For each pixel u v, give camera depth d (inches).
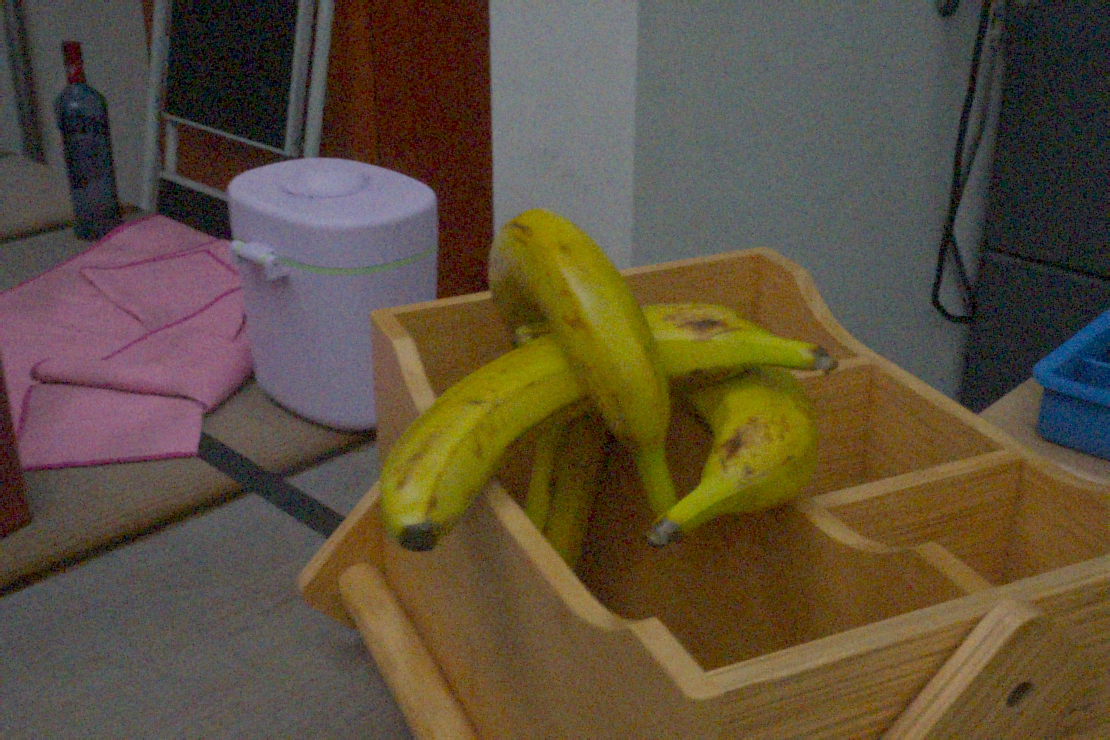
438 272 89.68
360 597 21.94
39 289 38.88
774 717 12.99
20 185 48.10
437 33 83.63
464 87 86.60
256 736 21.53
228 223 84.33
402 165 84.27
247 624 24.25
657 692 13.16
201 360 32.74
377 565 22.91
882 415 20.78
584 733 15.24
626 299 16.65
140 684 22.72
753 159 35.16
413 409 19.48
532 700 16.75
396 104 82.49
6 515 26.81
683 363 17.57
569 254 17.03
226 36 82.59
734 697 12.65
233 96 82.70
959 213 44.99
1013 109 43.38
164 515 27.66
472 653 18.83
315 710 22.10
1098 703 15.12
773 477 16.09
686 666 12.91
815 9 35.27
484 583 17.75
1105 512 16.81
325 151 85.10
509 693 17.57
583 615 14.71
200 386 31.69
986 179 45.76
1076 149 42.35
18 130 91.08
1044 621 13.46
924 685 13.74
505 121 34.13
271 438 30.69
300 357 30.32
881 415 20.81
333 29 80.81
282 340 30.53
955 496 17.77
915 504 17.51
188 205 87.10
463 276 91.54
